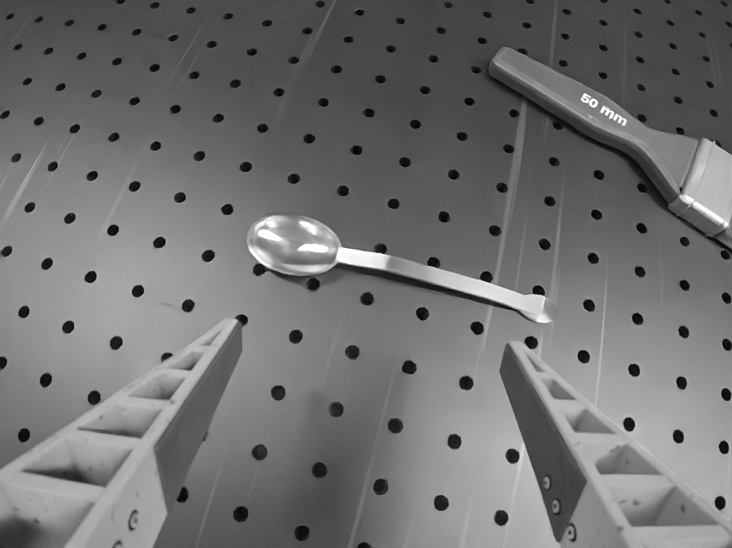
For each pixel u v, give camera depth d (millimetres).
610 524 70
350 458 180
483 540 171
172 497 88
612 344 199
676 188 215
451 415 187
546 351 197
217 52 247
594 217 228
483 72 249
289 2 262
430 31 258
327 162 224
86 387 184
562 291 207
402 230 214
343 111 235
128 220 210
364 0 265
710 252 217
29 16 256
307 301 201
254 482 175
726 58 268
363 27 257
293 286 203
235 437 181
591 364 196
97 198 214
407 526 172
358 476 178
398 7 264
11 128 226
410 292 204
